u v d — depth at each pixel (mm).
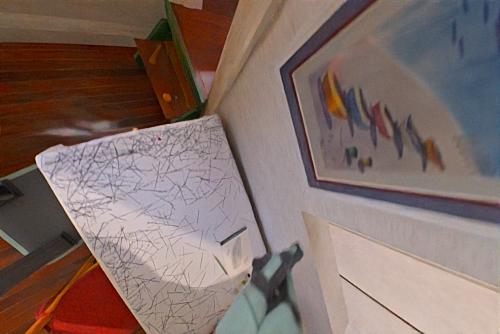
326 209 301
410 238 182
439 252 160
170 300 419
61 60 740
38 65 689
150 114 994
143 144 395
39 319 419
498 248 119
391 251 823
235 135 606
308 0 186
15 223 504
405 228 184
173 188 438
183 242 449
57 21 646
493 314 458
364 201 205
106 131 851
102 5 671
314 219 423
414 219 156
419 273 672
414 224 173
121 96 899
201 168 493
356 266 820
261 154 466
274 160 410
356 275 776
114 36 826
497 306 470
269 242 741
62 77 742
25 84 662
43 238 546
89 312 472
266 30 265
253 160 538
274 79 273
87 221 321
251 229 613
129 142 375
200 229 483
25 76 662
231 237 543
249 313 77
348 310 664
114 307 513
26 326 626
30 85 672
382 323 579
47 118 707
